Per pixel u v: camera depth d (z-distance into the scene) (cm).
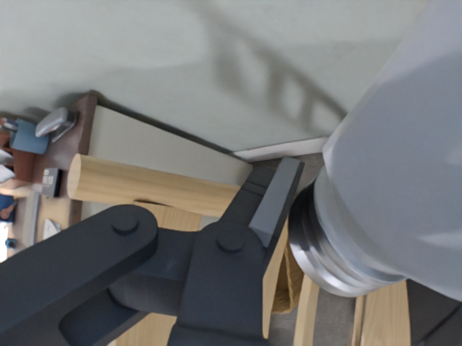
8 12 32.6
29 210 66.1
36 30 38.2
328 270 6.7
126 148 67.6
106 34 41.7
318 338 86.4
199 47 46.4
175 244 5.3
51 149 65.6
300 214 7.7
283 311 69.4
